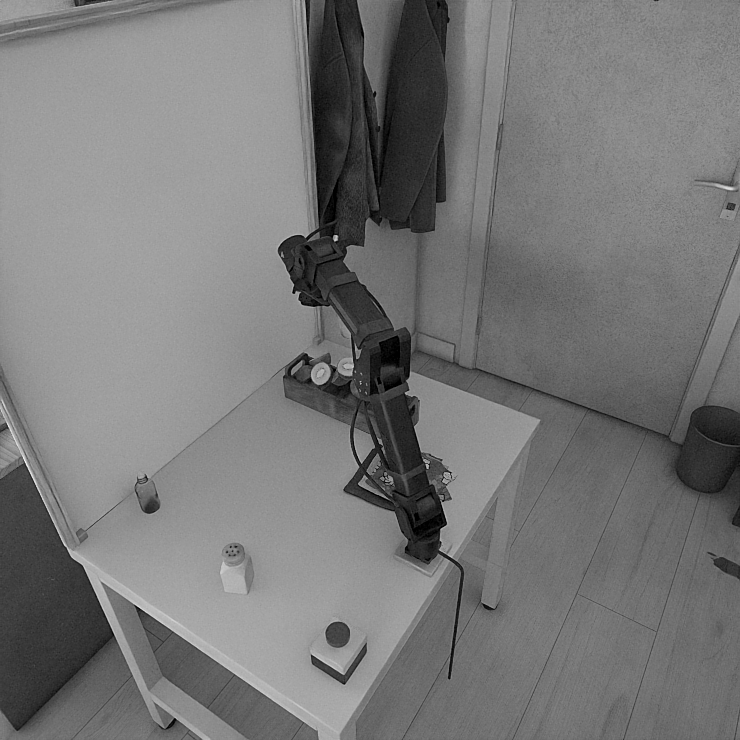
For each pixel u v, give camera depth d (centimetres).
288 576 122.8
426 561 123.0
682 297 227.8
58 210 103.8
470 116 235.3
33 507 153.9
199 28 115.5
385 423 114.6
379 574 123.0
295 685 106.4
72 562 170.5
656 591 205.6
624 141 211.4
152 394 135.3
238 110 129.9
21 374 107.7
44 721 175.4
